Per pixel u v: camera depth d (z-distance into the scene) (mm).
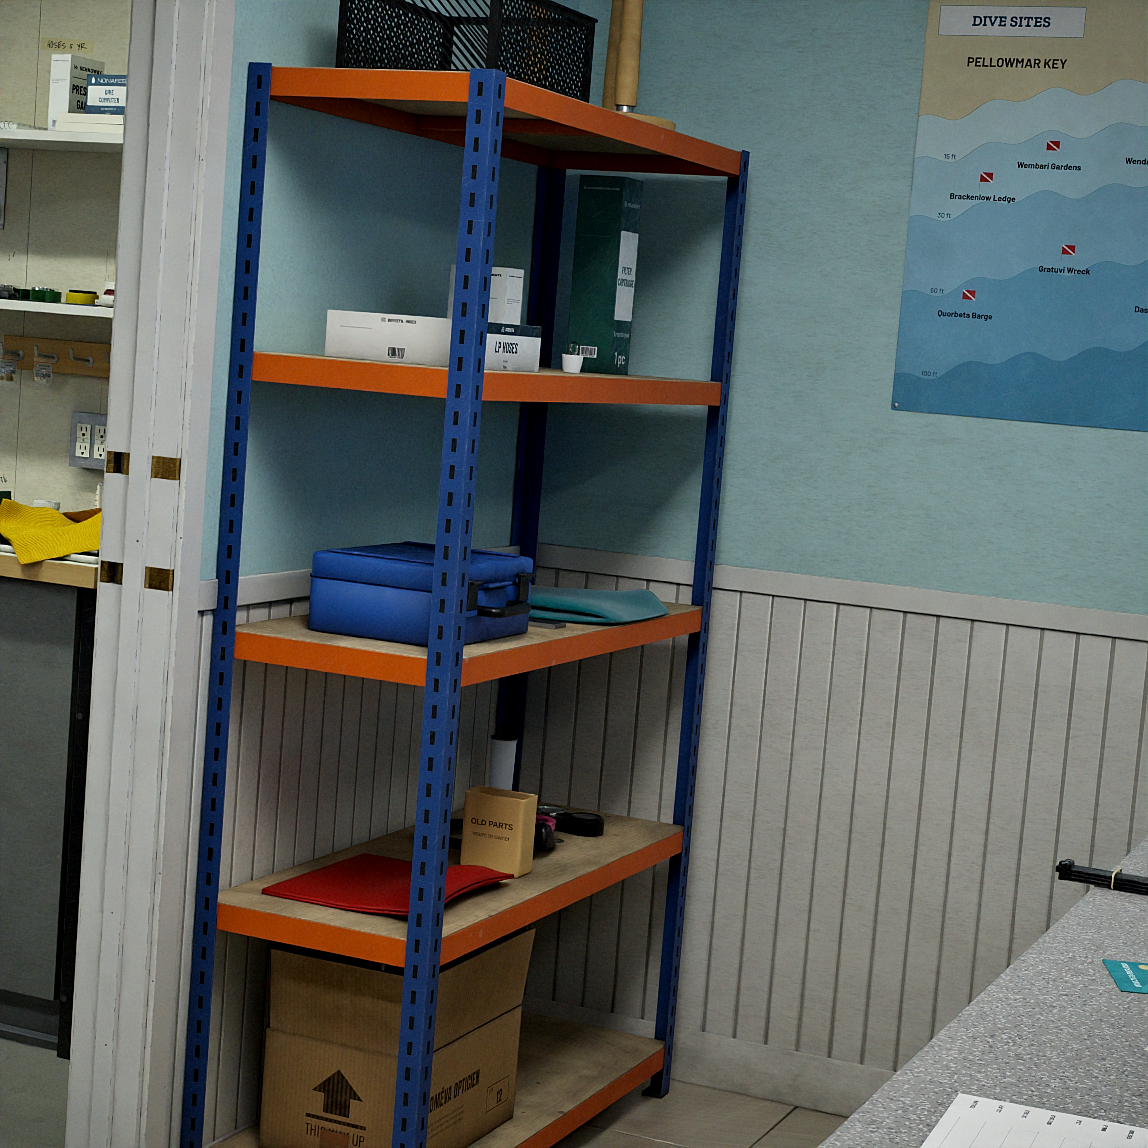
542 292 4275
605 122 3505
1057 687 4020
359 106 3588
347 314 3351
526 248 4218
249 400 3330
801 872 4234
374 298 3717
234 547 3356
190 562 3290
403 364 3230
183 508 3259
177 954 3400
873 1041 4198
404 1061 3293
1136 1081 1435
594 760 4391
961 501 4068
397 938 3291
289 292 3474
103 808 3336
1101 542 3972
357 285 3661
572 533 4380
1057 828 4036
